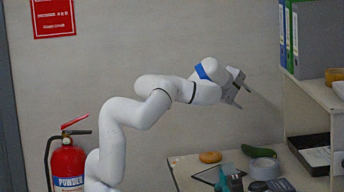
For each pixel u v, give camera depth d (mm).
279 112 2896
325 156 2714
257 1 2753
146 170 2883
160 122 2834
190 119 2849
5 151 2774
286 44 2658
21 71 2696
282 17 2672
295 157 2742
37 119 2758
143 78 2320
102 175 2270
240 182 2274
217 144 2896
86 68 2730
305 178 2553
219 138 2890
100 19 2685
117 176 2268
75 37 2690
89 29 2690
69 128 2787
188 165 2743
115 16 2690
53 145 2797
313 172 2542
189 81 2420
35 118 2756
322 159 2689
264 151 2696
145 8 2698
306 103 2826
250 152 2759
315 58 2545
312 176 2552
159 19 2718
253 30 2784
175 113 2833
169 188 2920
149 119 2226
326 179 2531
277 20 2786
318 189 2458
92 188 2349
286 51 2672
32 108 2743
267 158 2637
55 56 2699
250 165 2587
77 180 2674
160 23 2723
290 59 2627
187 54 2772
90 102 2770
